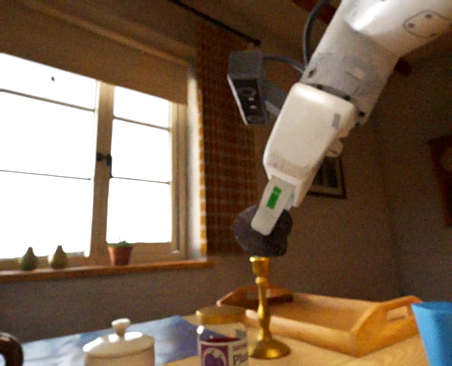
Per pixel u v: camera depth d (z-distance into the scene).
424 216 2.381
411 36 0.243
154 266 1.241
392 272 2.433
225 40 1.652
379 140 2.742
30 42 1.271
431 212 2.345
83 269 1.084
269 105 0.316
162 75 1.637
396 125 2.632
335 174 2.210
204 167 1.411
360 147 2.545
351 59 0.272
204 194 1.334
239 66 0.269
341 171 2.249
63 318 1.036
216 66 1.566
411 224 2.452
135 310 1.184
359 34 0.274
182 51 1.684
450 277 2.203
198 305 1.350
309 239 1.899
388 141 2.674
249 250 0.279
